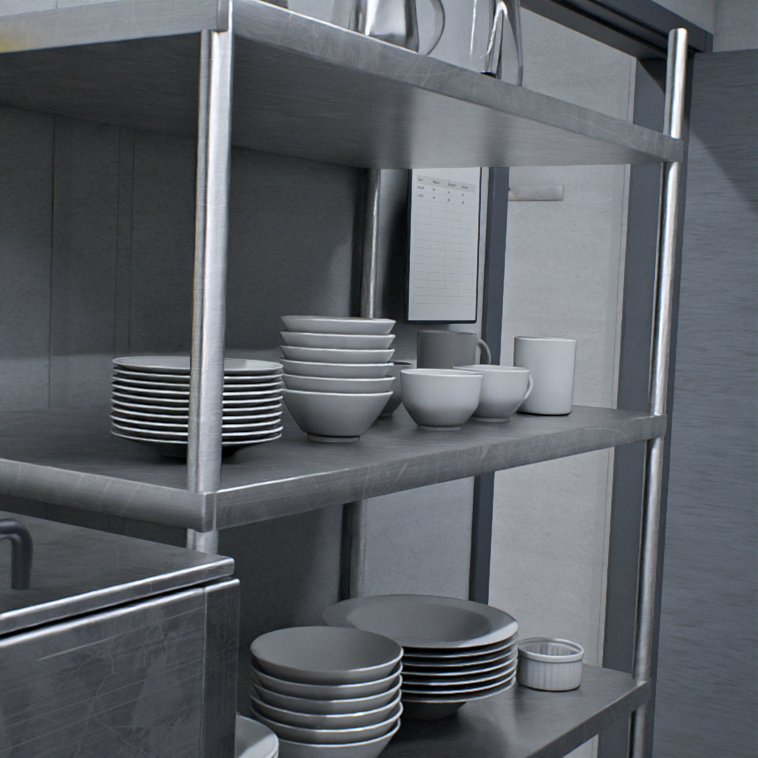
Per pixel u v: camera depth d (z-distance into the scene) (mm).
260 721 1265
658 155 1567
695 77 2991
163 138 1551
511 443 1298
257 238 1715
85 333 1469
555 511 3414
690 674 3057
